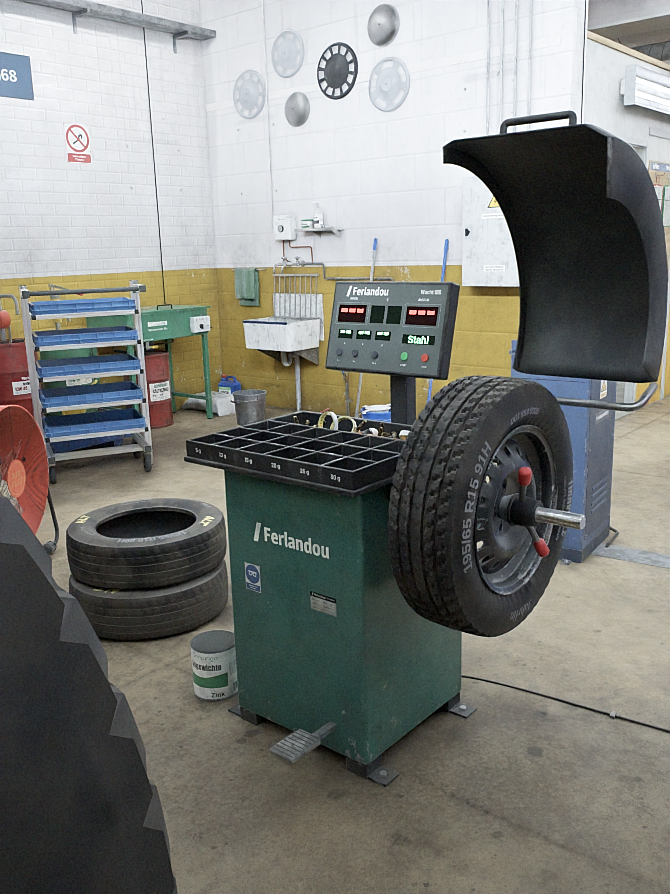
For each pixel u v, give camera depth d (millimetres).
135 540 2962
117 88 6505
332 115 6339
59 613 203
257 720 2437
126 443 6123
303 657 2238
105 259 6616
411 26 5757
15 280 6057
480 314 5853
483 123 5554
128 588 2958
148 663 2834
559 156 1937
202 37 6947
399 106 5940
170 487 4943
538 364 2306
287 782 2179
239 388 7527
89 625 219
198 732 2418
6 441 3906
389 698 2207
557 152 1921
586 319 2221
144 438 5404
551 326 2288
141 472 5301
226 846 1952
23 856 190
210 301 7511
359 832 1985
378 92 6015
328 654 2172
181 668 2793
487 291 5782
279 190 6833
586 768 2198
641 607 3144
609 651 2817
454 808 2059
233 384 7464
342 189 6416
